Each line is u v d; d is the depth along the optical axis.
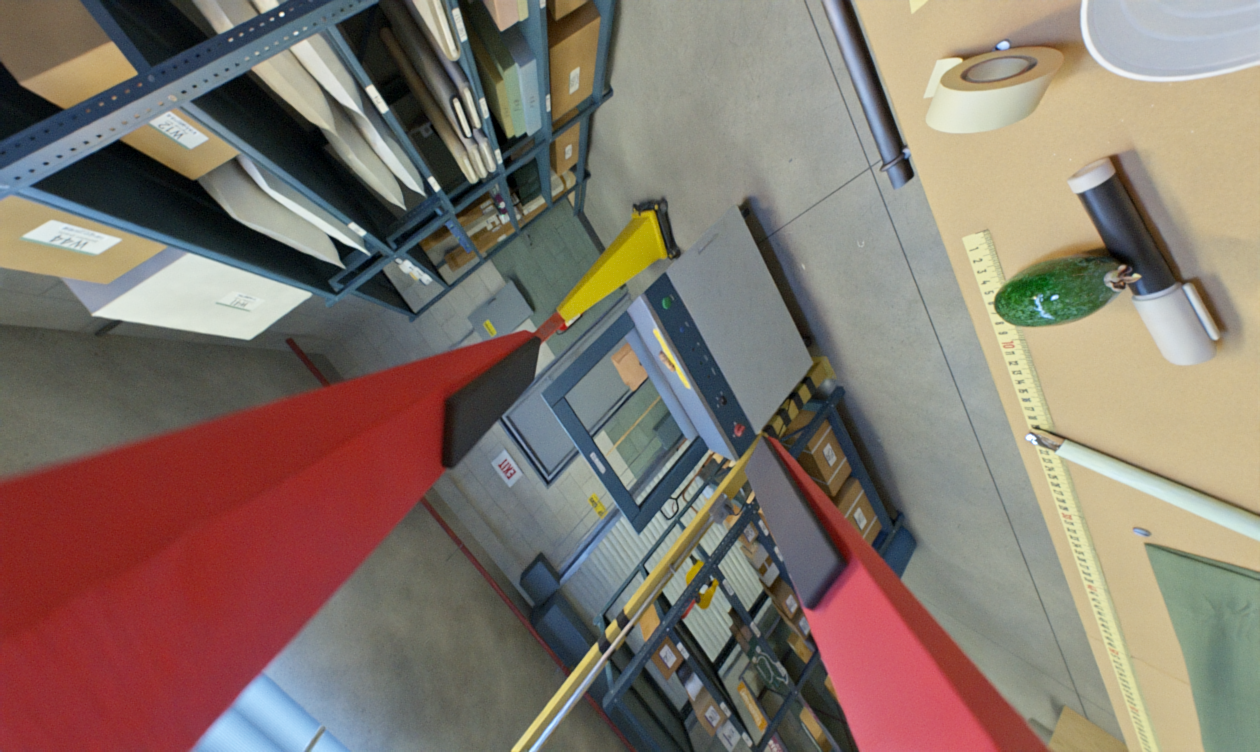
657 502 1.529
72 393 1.185
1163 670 0.306
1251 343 0.174
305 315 2.171
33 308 1.160
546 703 2.532
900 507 1.729
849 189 1.051
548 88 1.399
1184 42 0.107
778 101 1.083
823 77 0.939
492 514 3.081
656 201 1.916
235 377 1.811
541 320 3.204
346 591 1.651
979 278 0.256
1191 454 0.214
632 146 1.940
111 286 0.885
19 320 1.157
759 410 1.409
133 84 0.608
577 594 3.298
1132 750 0.386
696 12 1.148
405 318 2.830
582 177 2.577
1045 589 1.269
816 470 1.656
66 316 1.246
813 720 3.088
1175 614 0.265
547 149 1.916
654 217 1.961
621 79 1.685
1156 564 0.260
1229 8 0.105
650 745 1.270
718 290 1.333
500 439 3.095
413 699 1.629
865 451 1.712
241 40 0.656
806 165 1.124
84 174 0.733
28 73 0.590
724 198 1.543
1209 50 0.103
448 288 2.316
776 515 0.059
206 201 1.030
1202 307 0.176
